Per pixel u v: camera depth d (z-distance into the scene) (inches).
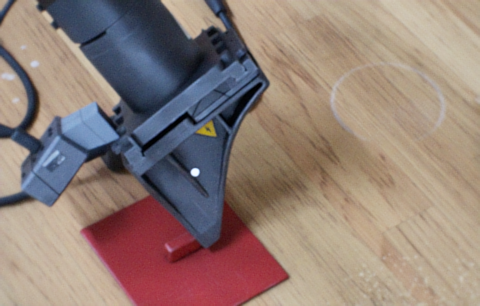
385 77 38.13
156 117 30.83
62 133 31.56
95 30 30.34
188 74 31.13
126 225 34.32
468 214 34.85
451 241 34.26
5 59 38.21
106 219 34.44
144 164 31.50
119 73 30.90
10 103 37.29
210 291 32.98
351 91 37.75
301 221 34.63
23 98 37.42
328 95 37.64
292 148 36.30
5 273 33.43
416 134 36.69
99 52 30.70
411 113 37.21
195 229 33.13
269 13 39.85
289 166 35.87
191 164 32.45
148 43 30.62
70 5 30.09
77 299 32.93
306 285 33.29
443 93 37.74
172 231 34.21
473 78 38.15
